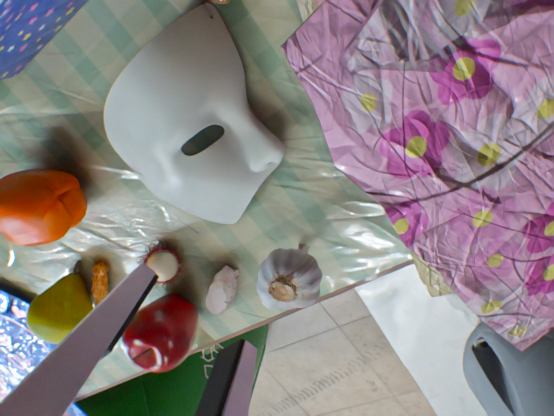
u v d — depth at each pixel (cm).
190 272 42.8
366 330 155.0
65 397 9.7
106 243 43.4
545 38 16.7
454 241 20.7
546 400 37.3
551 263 22.4
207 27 28.5
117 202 40.3
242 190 32.9
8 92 36.7
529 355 40.5
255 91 31.6
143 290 12.9
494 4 16.1
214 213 35.3
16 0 23.7
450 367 51.6
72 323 43.2
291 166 34.1
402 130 18.2
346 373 169.3
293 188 35.1
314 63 17.9
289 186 35.1
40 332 42.4
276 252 32.5
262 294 32.6
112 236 42.7
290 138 32.9
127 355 39.8
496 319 24.7
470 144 18.5
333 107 18.4
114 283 46.3
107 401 100.1
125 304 12.2
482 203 19.6
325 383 175.3
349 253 37.2
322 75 18.0
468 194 19.5
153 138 30.2
